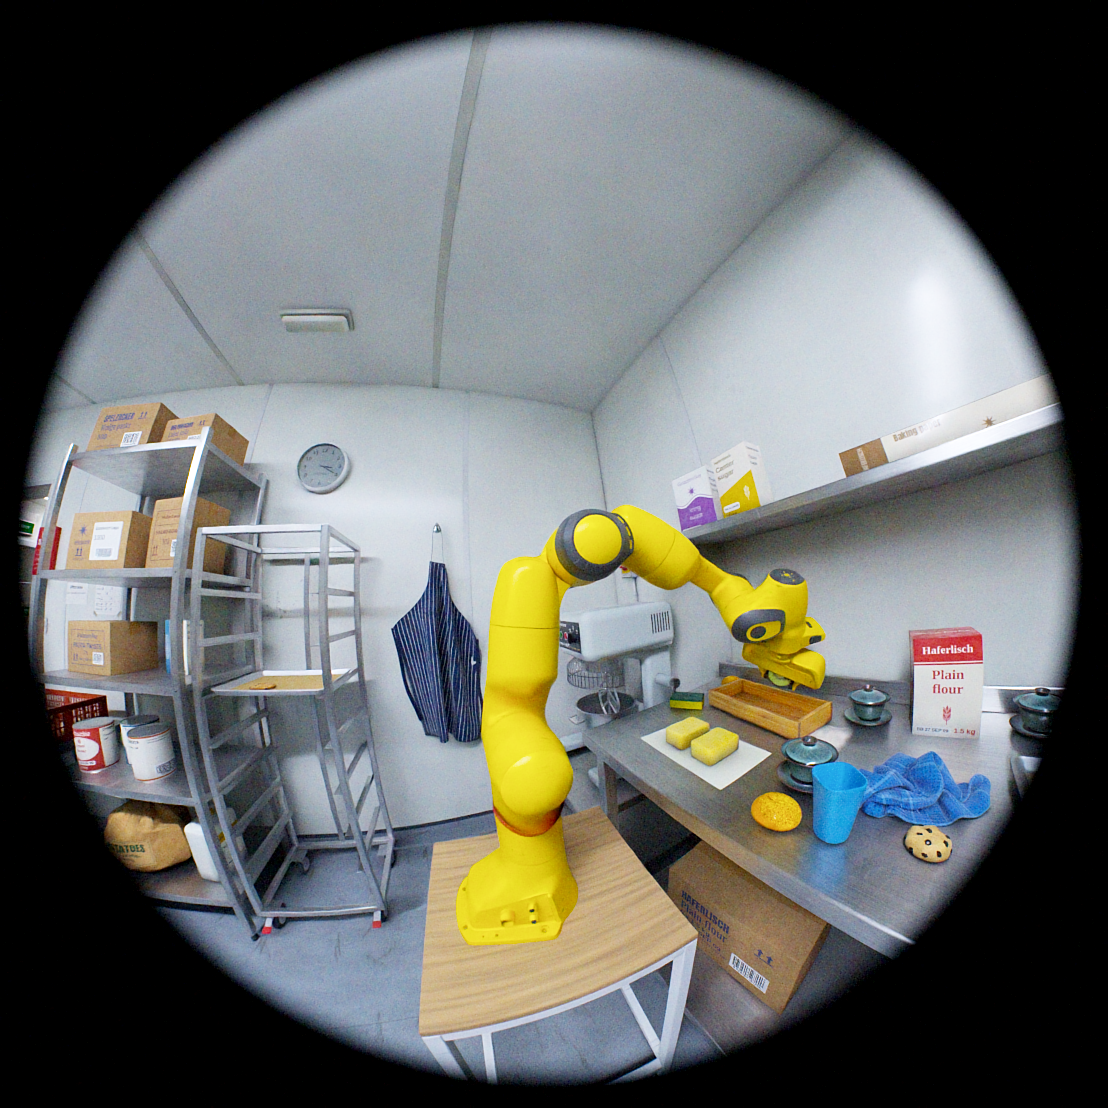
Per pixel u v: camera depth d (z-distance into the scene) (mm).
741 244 670
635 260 808
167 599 736
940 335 267
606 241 735
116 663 399
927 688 281
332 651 1049
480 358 1301
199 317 569
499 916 257
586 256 798
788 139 276
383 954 417
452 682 1168
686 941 202
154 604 698
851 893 117
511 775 266
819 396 594
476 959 200
